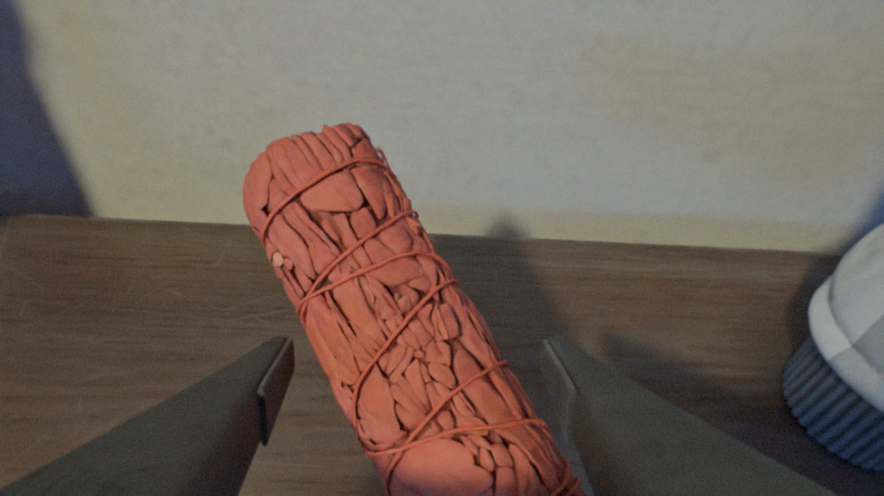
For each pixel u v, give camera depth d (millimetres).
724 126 267
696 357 243
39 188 282
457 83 246
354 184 130
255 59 236
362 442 126
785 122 267
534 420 118
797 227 318
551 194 295
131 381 211
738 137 272
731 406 230
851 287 189
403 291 121
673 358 242
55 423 199
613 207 303
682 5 225
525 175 285
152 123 256
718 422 225
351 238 124
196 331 227
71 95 245
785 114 263
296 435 205
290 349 128
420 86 247
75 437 197
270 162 133
